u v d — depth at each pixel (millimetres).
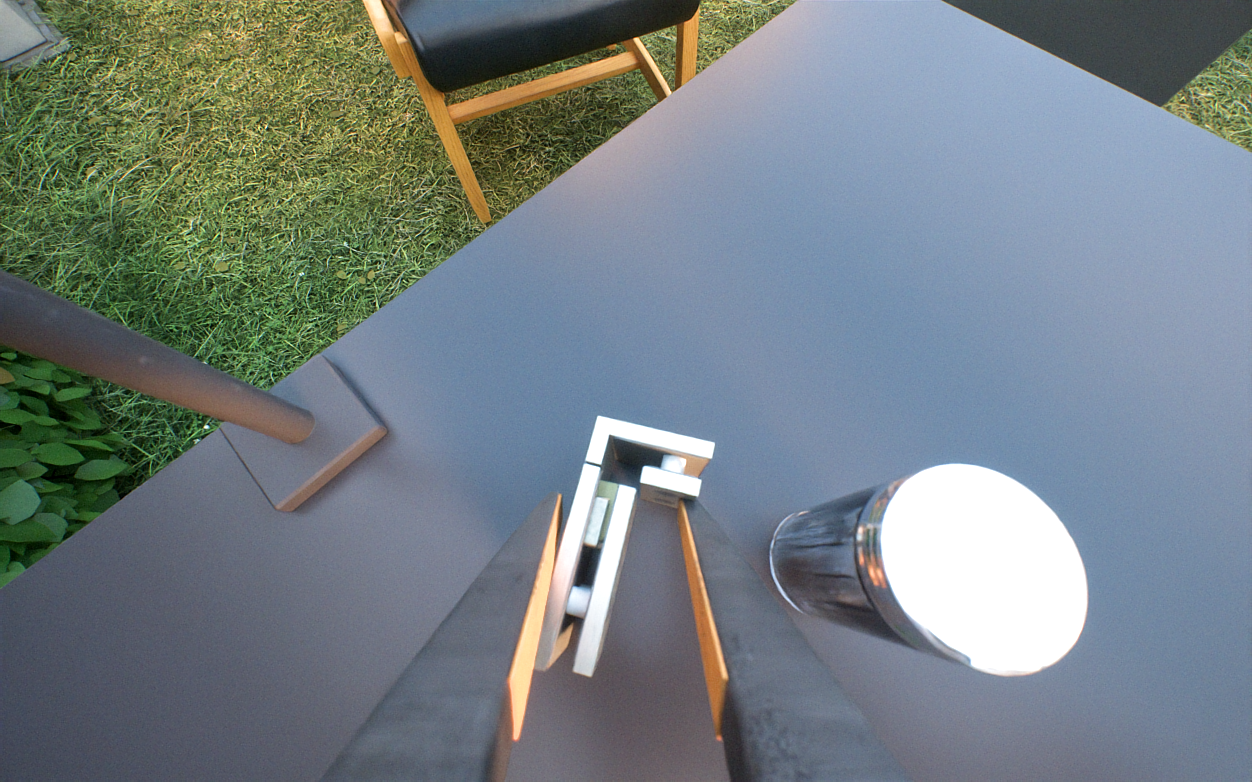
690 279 275
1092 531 220
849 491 229
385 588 217
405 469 237
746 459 236
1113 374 249
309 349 1067
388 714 99
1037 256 277
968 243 281
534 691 201
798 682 108
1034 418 241
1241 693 196
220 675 205
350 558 222
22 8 1519
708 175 304
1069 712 195
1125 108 320
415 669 110
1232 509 223
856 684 200
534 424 244
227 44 1465
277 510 231
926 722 194
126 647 210
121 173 1255
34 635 212
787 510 226
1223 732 191
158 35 1477
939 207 292
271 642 209
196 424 976
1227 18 571
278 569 220
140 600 217
